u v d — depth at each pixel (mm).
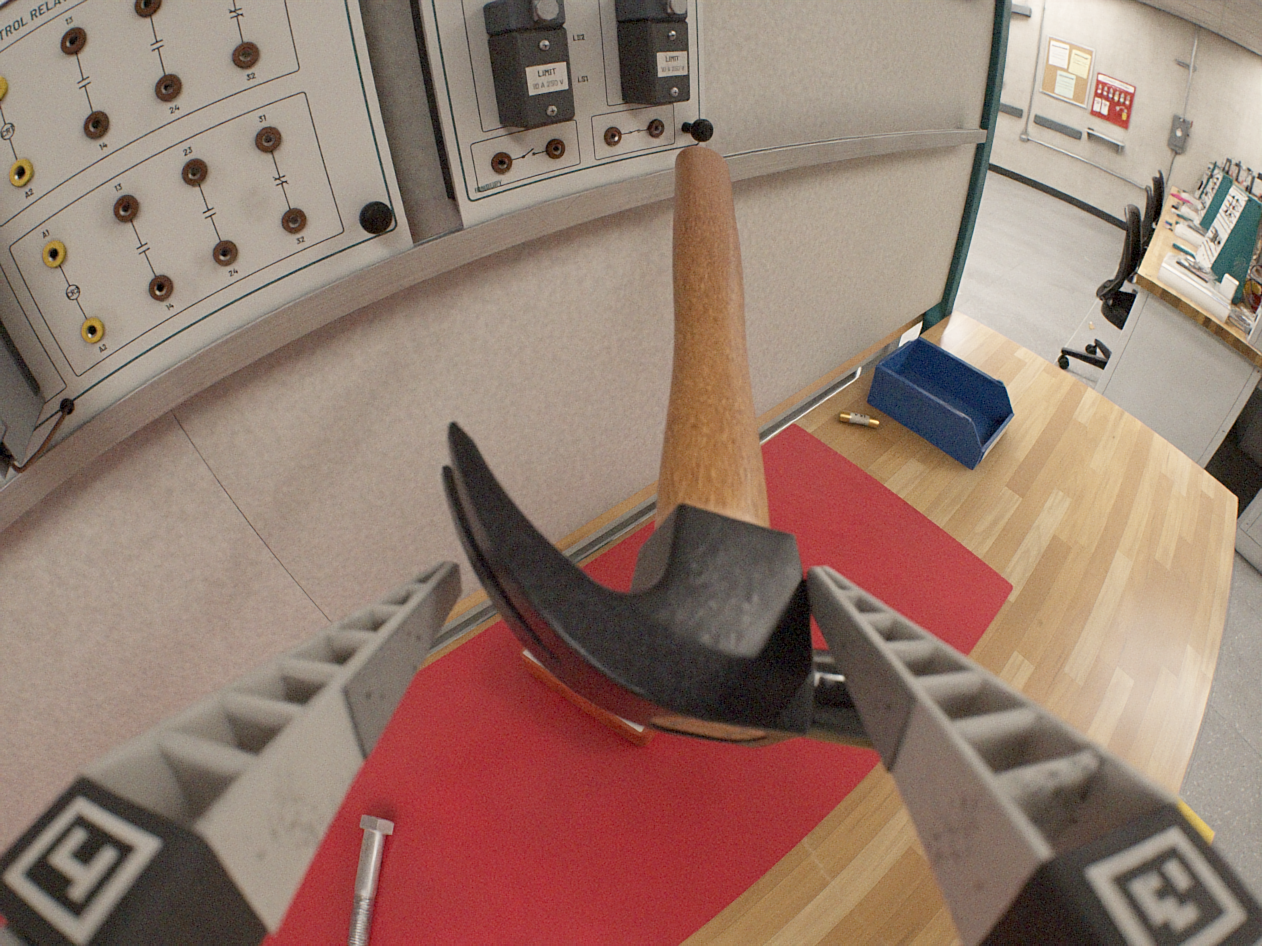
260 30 145
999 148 4724
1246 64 1649
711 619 104
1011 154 4643
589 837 358
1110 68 3036
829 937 287
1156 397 1467
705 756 398
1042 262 3061
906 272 690
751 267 481
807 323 596
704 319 164
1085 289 2796
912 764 63
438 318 324
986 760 58
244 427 276
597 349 424
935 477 584
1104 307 1776
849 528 543
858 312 661
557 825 366
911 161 545
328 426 315
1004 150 4687
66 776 270
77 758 274
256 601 343
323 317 244
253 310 220
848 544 529
